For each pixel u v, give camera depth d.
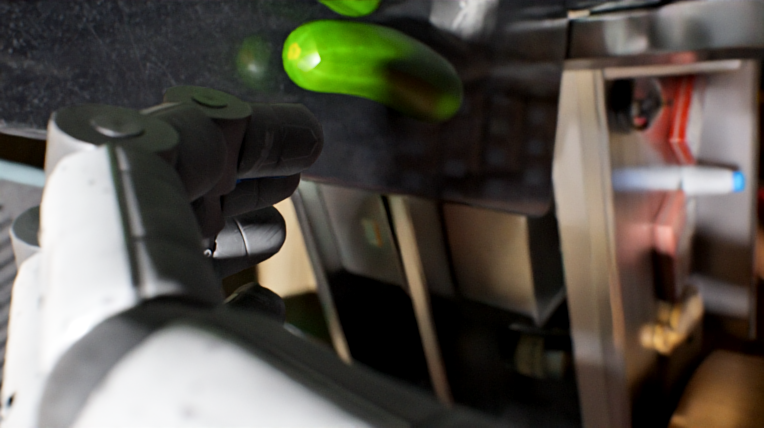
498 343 1.550
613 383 1.080
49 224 0.082
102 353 0.057
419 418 0.053
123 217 0.076
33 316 0.100
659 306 1.206
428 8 0.466
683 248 1.192
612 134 0.901
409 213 1.198
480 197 0.552
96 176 0.085
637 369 1.106
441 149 0.495
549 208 1.233
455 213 1.262
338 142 0.396
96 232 0.074
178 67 0.300
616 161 0.925
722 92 1.302
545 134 0.657
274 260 1.543
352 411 0.052
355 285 1.535
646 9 0.644
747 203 1.373
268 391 0.052
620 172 0.944
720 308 1.521
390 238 1.303
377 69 0.357
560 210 0.998
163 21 0.291
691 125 1.173
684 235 1.191
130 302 0.065
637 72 0.825
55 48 0.253
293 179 0.173
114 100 0.275
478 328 1.459
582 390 1.144
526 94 0.613
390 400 0.055
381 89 0.374
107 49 0.271
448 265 1.329
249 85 0.335
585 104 0.882
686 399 1.171
